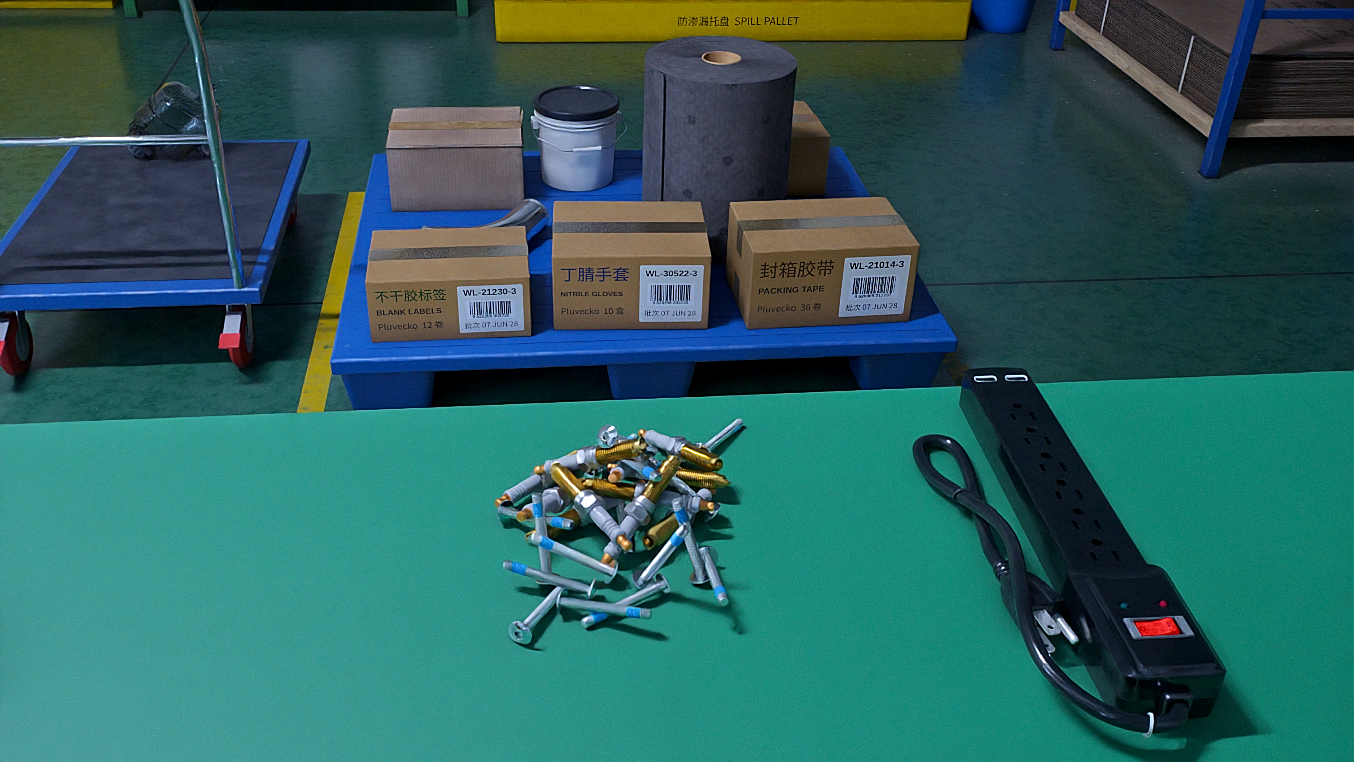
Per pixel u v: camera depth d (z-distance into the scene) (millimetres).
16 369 2450
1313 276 3059
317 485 759
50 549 701
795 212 2529
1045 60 4425
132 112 3710
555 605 677
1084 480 742
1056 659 655
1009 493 764
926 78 4216
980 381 832
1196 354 2720
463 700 617
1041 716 621
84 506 734
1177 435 836
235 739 592
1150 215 3332
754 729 608
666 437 792
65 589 674
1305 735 617
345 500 747
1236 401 874
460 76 4075
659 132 2598
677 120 2560
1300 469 808
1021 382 833
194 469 768
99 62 4071
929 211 3306
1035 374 2627
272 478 763
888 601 689
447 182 2837
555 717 610
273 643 646
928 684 637
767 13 4443
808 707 621
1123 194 3444
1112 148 3732
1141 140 3796
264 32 4394
